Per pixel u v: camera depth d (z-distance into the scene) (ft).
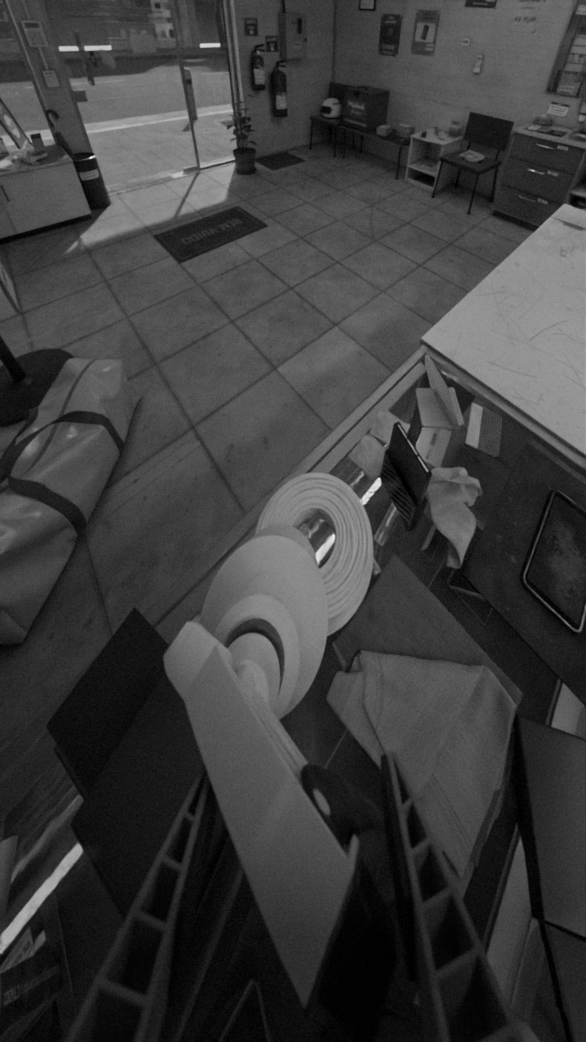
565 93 9.781
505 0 10.127
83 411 4.346
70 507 3.836
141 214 10.466
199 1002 0.662
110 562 3.929
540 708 2.230
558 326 3.060
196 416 5.368
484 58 11.054
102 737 1.047
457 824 1.125
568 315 3.181
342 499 1.749
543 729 1.228
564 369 2.681
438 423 2.253
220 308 7.322
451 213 11.300
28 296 7.394
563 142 9.023
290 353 6.425
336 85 15.349
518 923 1.690
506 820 1.913
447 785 1.181
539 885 1.006
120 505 4.378
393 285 8.164
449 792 1.170
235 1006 1.532
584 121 9.728
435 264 8.926
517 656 2.409
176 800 0.808
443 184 12.706
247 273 8.324
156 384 5.795
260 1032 1.420
